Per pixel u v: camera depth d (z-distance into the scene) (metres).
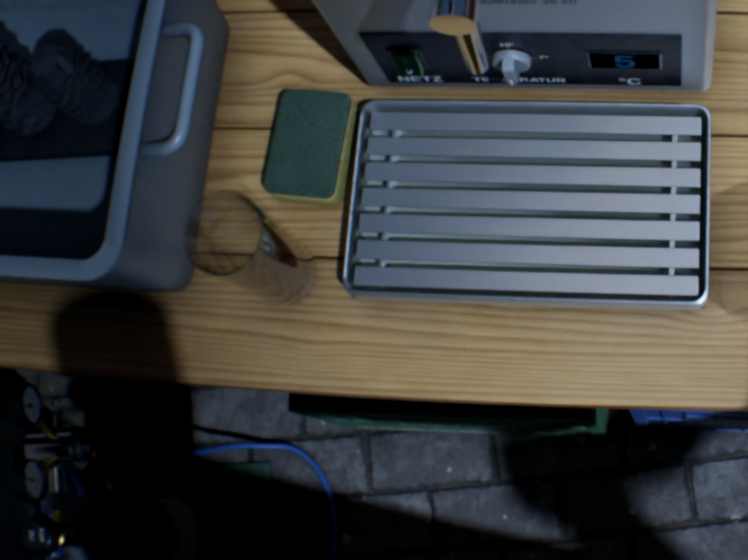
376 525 1.577
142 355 0.883
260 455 1.606
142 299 0.897
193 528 1.389
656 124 0.916
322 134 0.906
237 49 0.965
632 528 1.578
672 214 0.897
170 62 0.818
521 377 0.879
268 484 1.587
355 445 1.613
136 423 1.618
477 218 0.894
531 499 1.590
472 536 1.574
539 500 1.590
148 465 1.599
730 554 1.566
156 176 0.802
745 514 1.583
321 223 0.917
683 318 0.893
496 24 0.806
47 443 1.129
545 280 0.879
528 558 1.565
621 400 0.874
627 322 0.892
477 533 1.575
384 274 0.880
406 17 0.795
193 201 0.891
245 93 0.952
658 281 0.878
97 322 0.891
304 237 0.913
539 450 1.612
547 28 0.812
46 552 1.070
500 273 0.880
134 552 1.211
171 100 0.826
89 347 0.884
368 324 0.892
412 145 0.912
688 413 1.370
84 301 0.896
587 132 0.915
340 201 0.916
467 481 1.599
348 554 1.566
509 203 0.897
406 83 0.922
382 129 0.917
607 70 0.883
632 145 0.911
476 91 0.950
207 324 0.891
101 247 0.715
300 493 1.590
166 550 1.283
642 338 0.888
